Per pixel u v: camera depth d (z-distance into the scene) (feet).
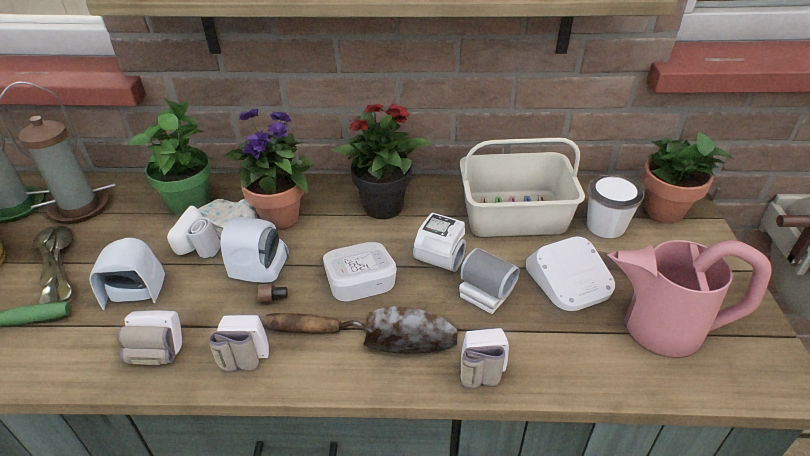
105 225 3.666
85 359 2.883
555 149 3.910
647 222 3.619
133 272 3.020
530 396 2.685
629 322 2.939
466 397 2.685
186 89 3.700
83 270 3.361
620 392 2.697
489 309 3.048
